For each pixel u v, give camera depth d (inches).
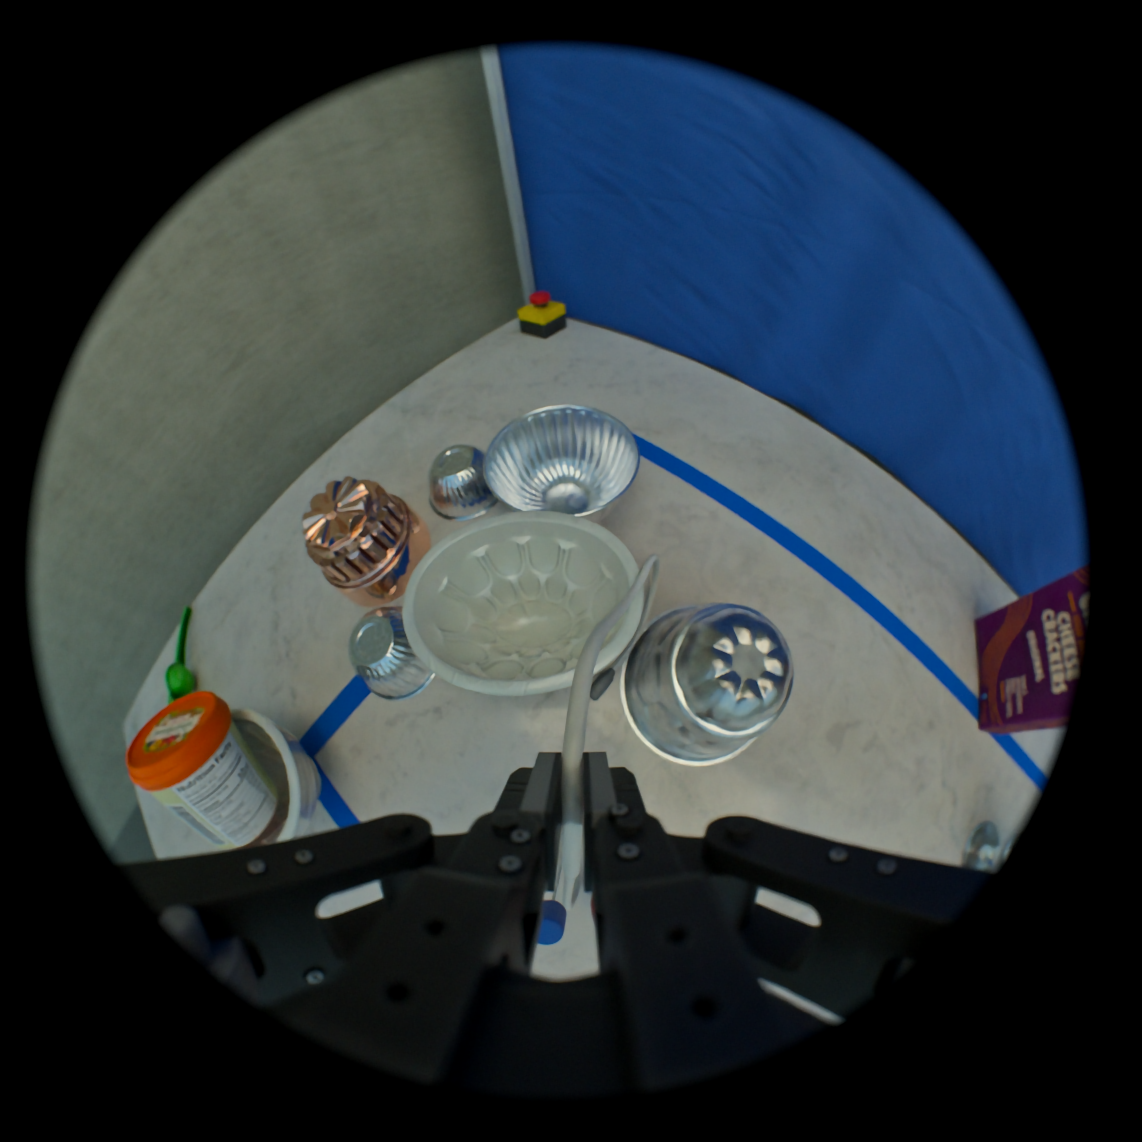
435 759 11.73
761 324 15.25
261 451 22.98
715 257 13.69
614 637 9.11
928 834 7.26
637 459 12.72
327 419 26.51
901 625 11.64
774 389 18.05
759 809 9.72
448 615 11.50
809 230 8.97
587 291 21.45
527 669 10.46
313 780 9.11
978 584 11.52
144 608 18.71
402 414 20.73
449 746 11.92
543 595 12.94
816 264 10.22
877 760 9.47
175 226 6.93
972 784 7.47
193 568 22.27
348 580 13.13
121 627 16.84
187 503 19.19
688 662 8.66
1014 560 10.10
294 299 17.06
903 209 5.24
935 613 11.49
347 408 27.44
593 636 4.95
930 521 13.65
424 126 12.09
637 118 8.30
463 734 12.09
